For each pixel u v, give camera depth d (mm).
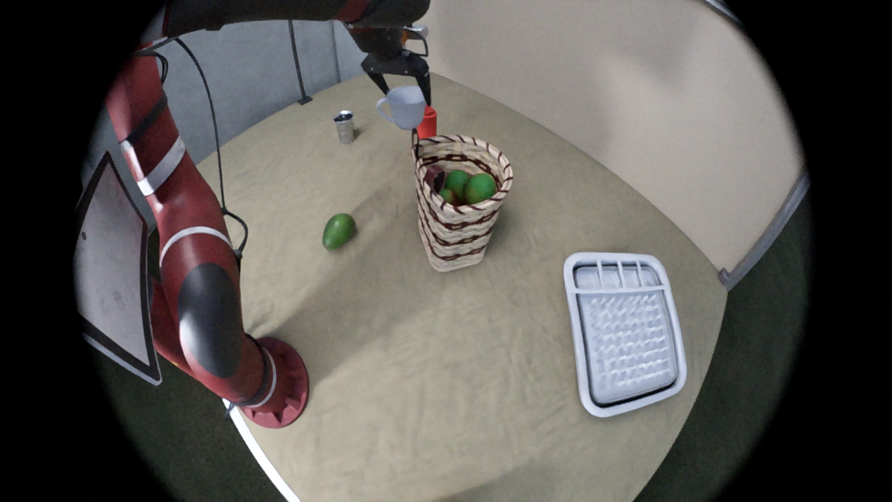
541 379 549
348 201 800
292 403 478
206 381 275
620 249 738
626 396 459
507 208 801
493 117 1068
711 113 481
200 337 239
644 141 754
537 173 890
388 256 705
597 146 919
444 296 652
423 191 576
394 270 684
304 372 528
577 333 531
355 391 526
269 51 1611
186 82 1186
